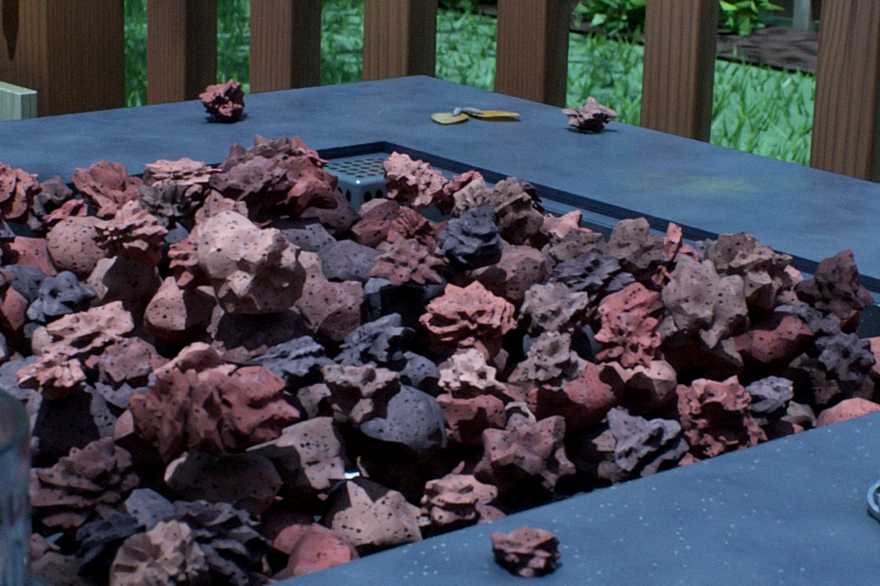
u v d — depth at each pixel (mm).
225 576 658
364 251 913
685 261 847
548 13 1532
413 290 858
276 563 723
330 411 794
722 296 841
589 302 873
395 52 1646
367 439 791
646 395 832
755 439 789
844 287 880
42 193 1051
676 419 852
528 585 631
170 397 696
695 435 789
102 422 766
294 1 1738
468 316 807
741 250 881
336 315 828
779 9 10556
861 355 867
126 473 696
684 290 843
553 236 1063
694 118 1447
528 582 633
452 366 775
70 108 2001
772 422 837
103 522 665
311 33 1784
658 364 838
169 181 961
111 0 2006
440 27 10089
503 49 1545
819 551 663
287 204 936
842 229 1071
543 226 1068
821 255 1019
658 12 1434
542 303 833
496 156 1214
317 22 1795
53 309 824
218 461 717
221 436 702
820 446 757
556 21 1556
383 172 1148
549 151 1232
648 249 925
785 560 655
